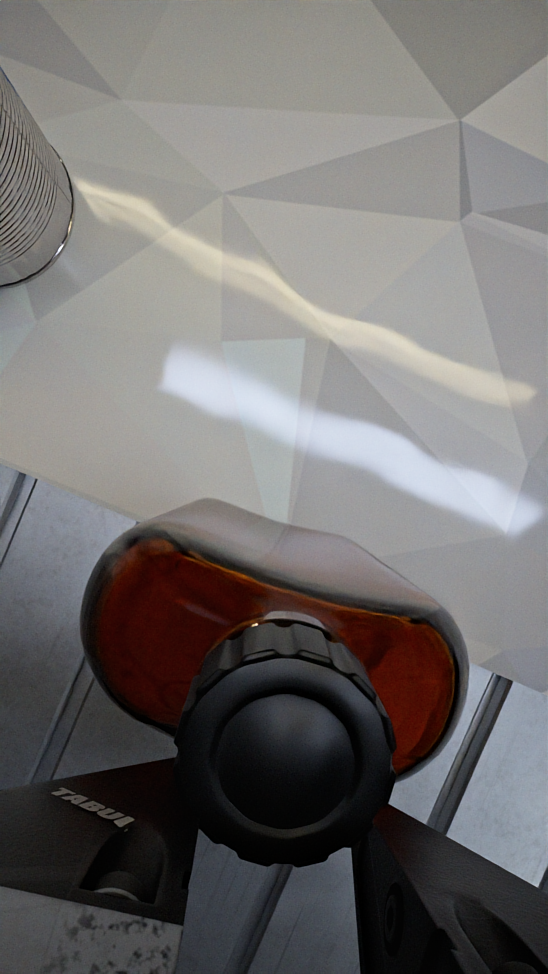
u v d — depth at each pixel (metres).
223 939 0.310
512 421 0.301
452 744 0.307
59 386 0.299
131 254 0.297
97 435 0.300
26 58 0.293
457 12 0.293
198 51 0.294
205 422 0.300
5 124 0.218
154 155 0.295
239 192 0.296
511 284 0.298
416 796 0.308
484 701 0.319
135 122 0.295
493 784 0.308
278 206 0.296
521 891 0.091
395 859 0.092
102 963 0.053
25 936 0.054
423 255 0.298
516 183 0.296
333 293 0.298
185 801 0.096
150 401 0.300
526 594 0.304
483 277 0.298
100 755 0.307
